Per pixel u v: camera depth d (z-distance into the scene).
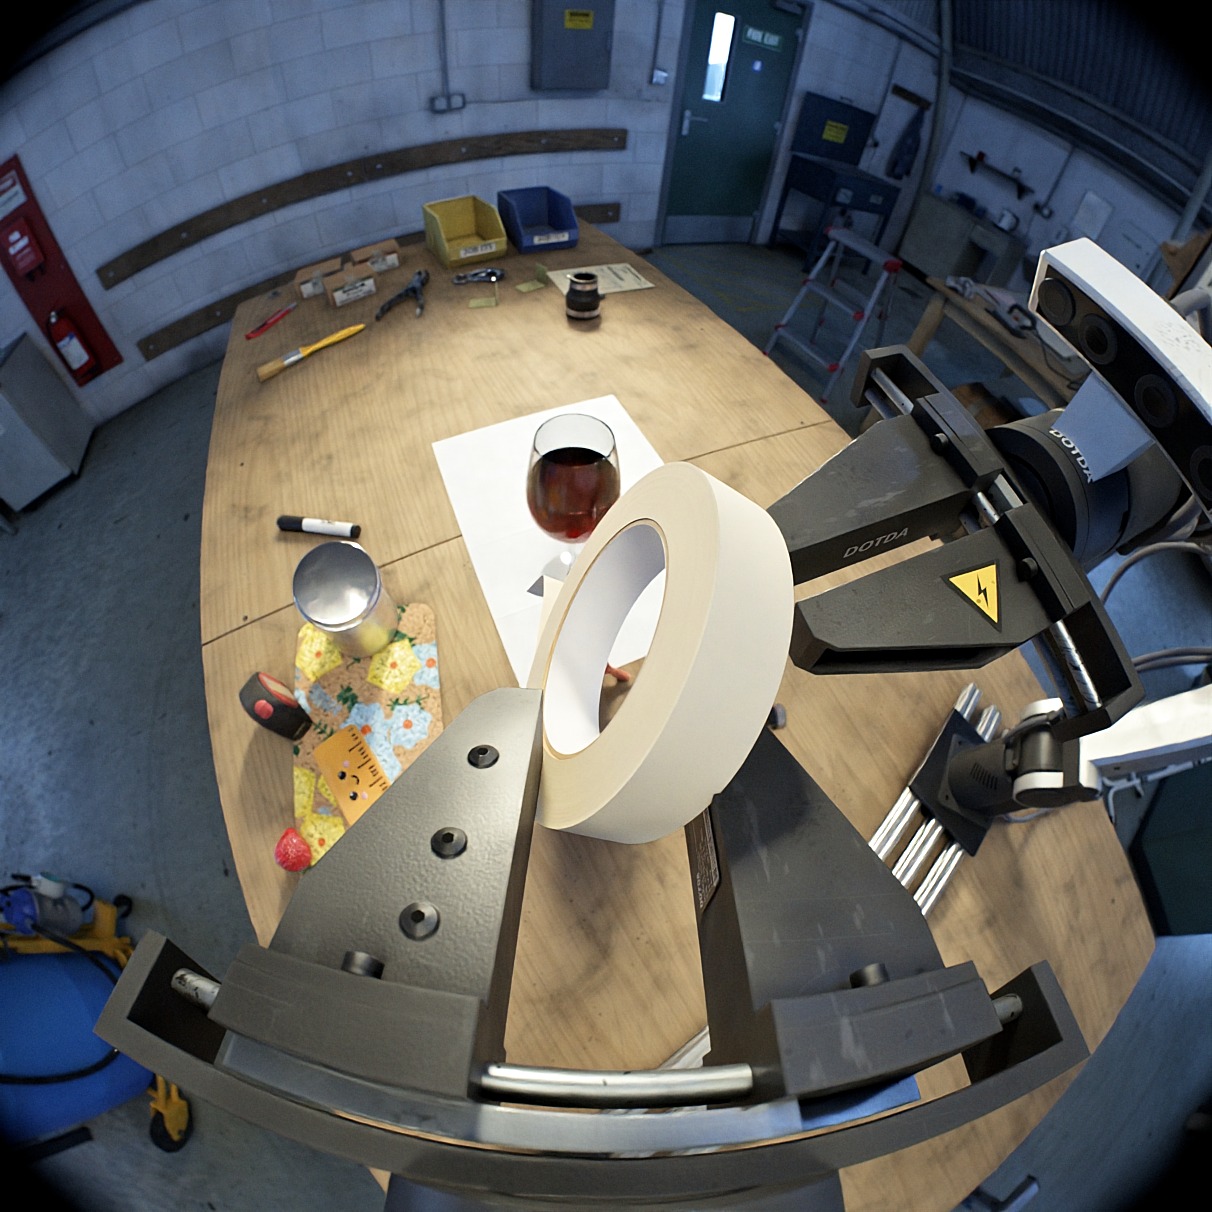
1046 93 1.288
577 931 0.384
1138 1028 0.714
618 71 1.724
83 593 1.387
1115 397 0.082
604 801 0.084
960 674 0.531
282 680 0.474
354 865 0.064
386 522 0.584
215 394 2.005
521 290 0.897
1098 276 0.069
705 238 3.057
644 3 1.340
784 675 0.519
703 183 2.613
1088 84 0.937
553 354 0.777
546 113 1.857
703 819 0.089
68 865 0.889
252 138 1.271
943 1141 0.245
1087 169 1.611
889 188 2.463
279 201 1.624
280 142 1.373
